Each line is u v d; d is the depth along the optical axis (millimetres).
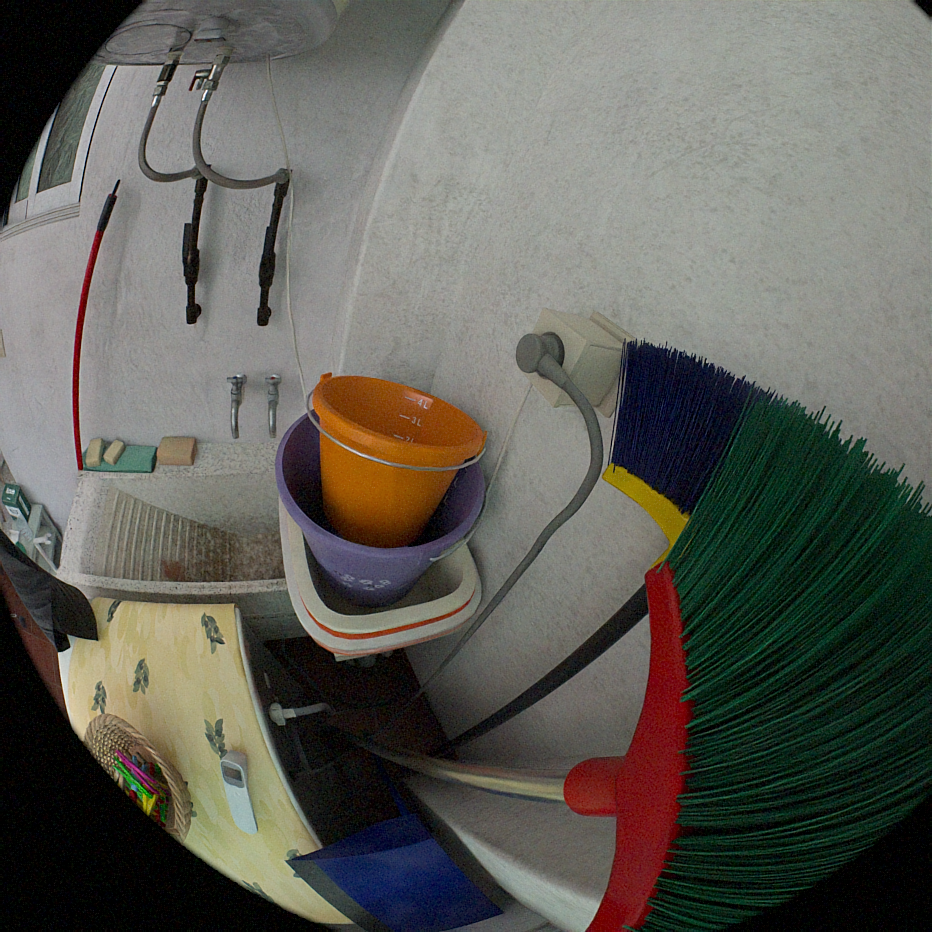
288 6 100
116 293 308
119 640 151
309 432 435
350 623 343
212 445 637
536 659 425
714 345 251
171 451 516
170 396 511
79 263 194
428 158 417
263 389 665
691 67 218
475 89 370
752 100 182
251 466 663
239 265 483
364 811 450
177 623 265
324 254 579
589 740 329
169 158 254
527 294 444
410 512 393
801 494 98
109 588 219
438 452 354
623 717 293
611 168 323
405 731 798
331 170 480
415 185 437
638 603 241
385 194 423
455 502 515
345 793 442
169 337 451
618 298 328
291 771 217
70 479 317
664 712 81
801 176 170
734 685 73
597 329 315
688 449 222
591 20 311
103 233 205
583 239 363
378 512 372
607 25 290
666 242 280
